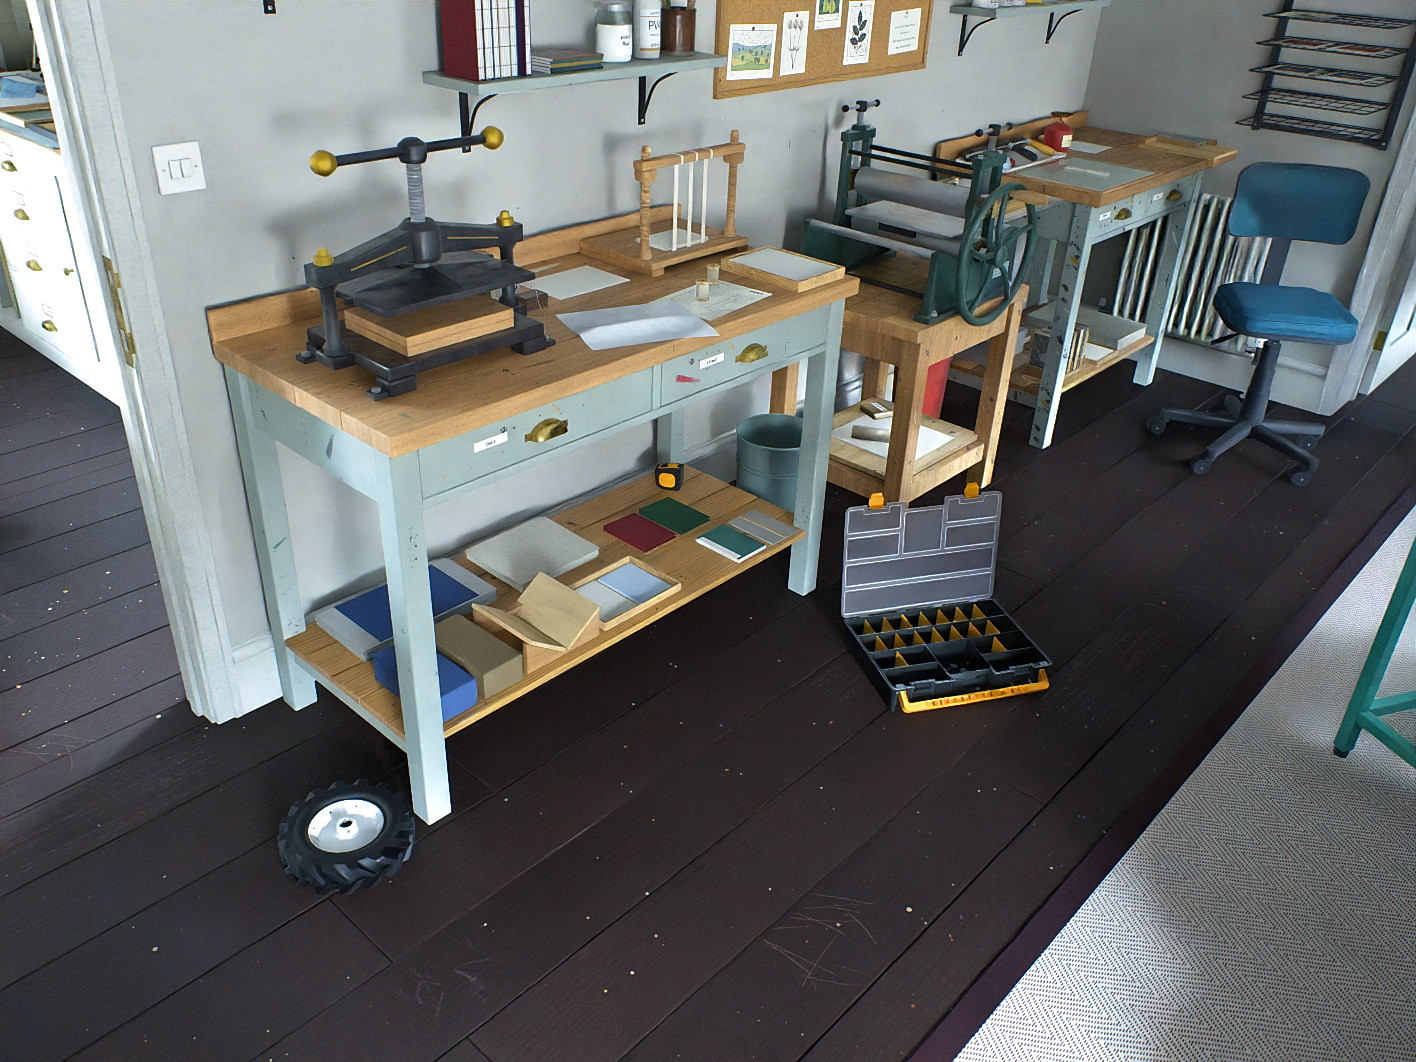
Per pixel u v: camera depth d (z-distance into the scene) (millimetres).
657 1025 1941
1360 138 3783
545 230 2768
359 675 2420
